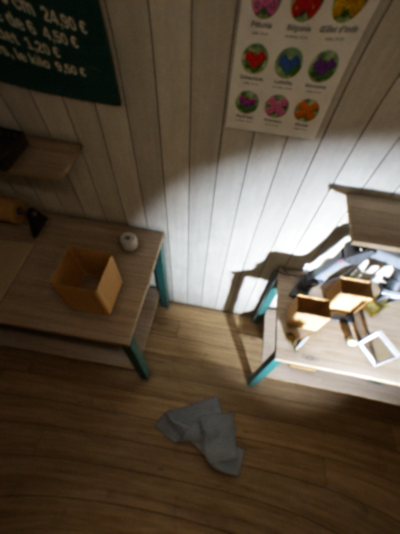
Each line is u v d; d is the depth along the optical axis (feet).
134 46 2.824
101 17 2.673
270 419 6.345
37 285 4.494
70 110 3.500
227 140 3.459
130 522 5.440
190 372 6.753
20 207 4.963
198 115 3.266
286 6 2.425
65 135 3.812
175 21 2.617
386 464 6.096
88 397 6.387
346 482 5.890
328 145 3.300
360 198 3.727
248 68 2.780
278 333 4.757
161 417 6.243
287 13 2.450
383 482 5.962
